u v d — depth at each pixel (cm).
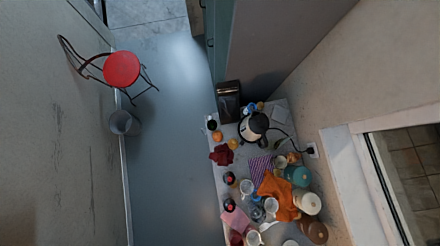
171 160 197.4
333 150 83.3
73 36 149.4
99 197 145.2
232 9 52.2
